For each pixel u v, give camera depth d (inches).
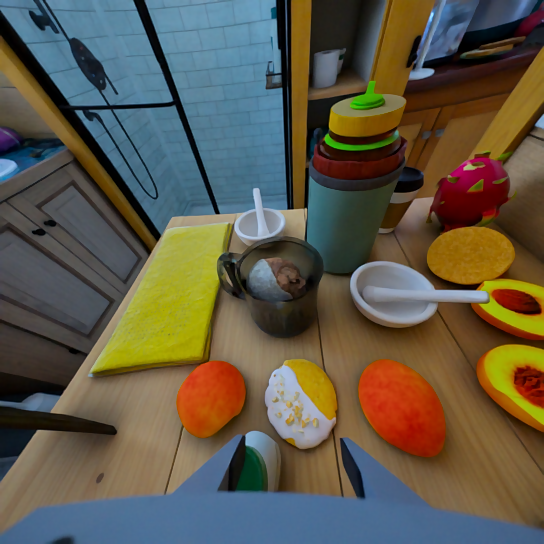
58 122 41.99
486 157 13.04
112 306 52.73
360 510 1.99
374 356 10.75
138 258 62.22
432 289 10.88
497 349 9.25
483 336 11.03
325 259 13.45
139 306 13.74
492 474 8.18
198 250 16.79
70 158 45.20
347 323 11.99
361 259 13.30
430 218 16.08
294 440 8.71
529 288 10.93
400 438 7.93
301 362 10.49
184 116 41.38
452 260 12.49
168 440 9.47
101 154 47.40
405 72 35.30
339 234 11.59
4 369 36.08
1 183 35.69
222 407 8.64
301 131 41.27
